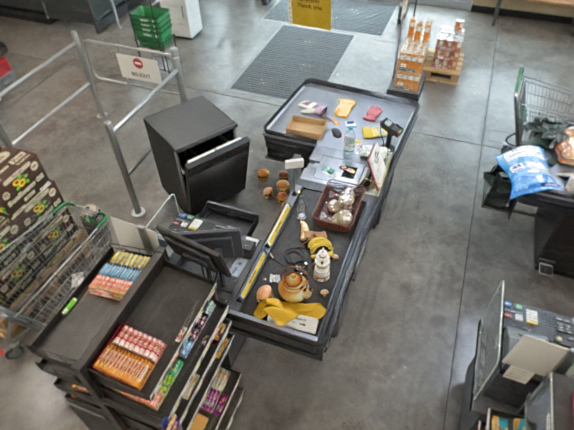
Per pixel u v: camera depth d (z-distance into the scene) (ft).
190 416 7.797
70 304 7.305
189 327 7.044
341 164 11.923
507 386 7.920
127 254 7.765
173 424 6.635
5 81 19.786
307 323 8.573
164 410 6.872
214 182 13.572
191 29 22.574
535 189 11.040
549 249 12.337
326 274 9.328
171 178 14.026
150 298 7.391
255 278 9.390
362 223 10.505
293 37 22.902
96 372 6.406
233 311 8.889
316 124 13.143
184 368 7.312
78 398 8.145
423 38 17.897
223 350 8.574
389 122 11.868
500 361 7.845
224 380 9.720
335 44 22.351
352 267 9.580
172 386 7.110
